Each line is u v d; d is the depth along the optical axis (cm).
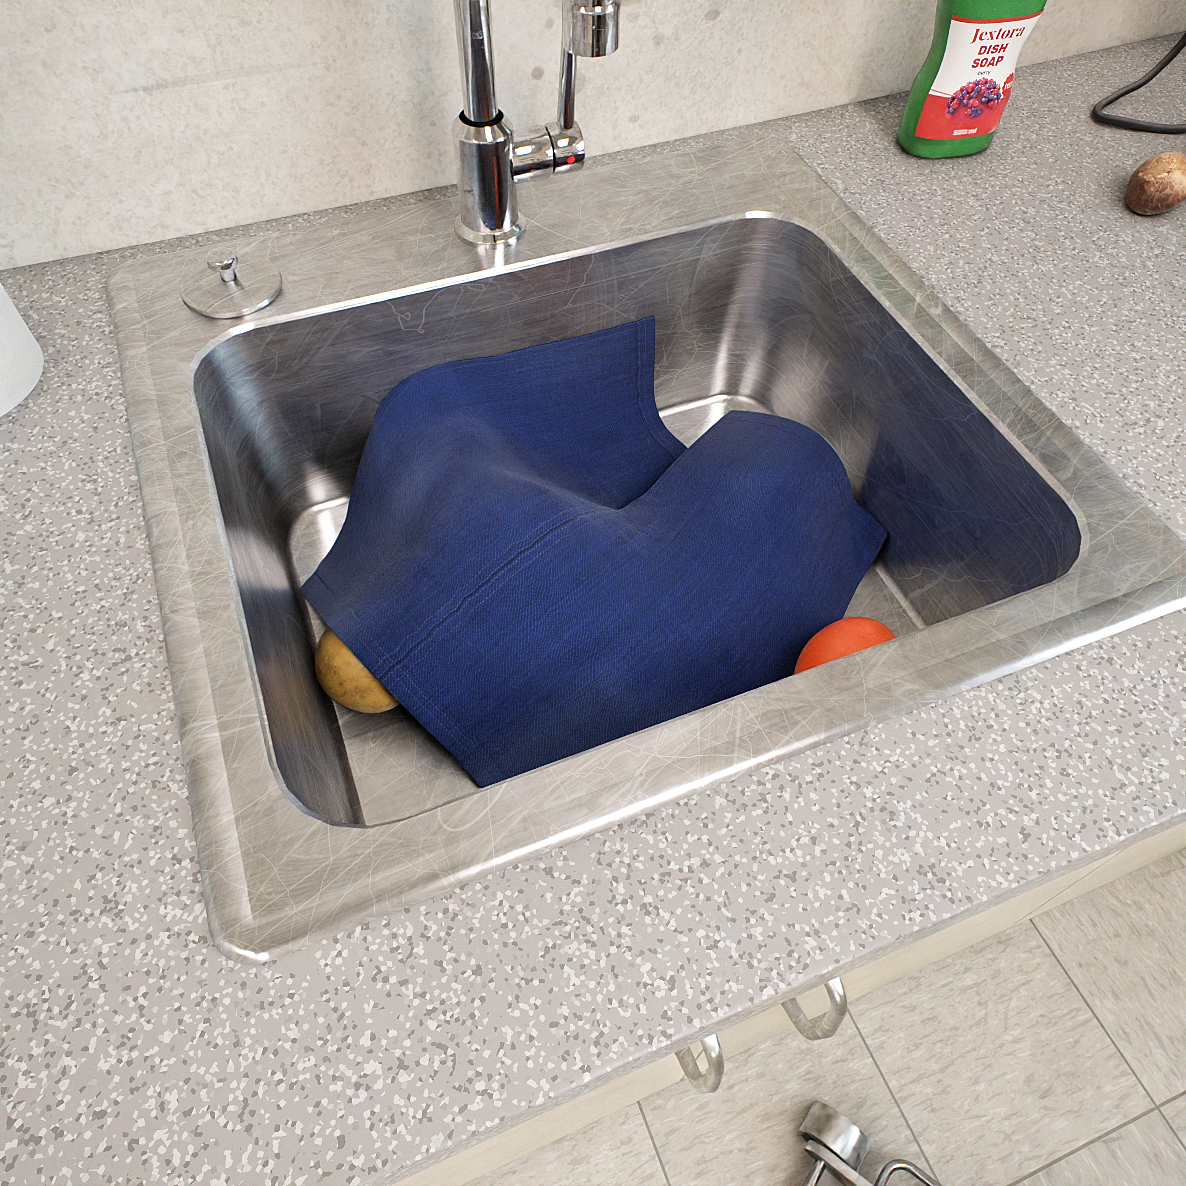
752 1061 117.2
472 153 60.4
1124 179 72.7
